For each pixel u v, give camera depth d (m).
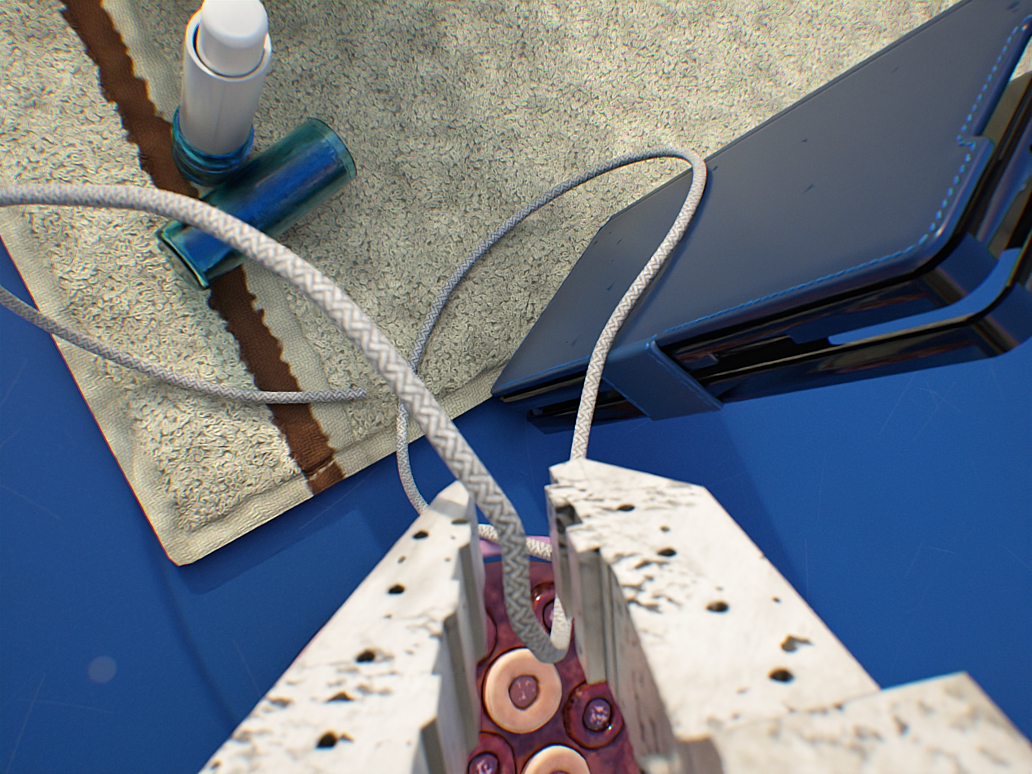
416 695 0.074
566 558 0.104
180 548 0.223
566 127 0.280
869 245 0.124
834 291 0.127
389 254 0.253
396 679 0.076
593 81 0.286
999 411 0.341
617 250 0.240
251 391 0.231
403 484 0.227
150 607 0.222
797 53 0.320
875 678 0.303
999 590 0.329
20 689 0.209
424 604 0.086
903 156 0.134
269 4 0.249
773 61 0.315
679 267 0.187
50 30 0.226
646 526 0.094
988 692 0.321
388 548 0.246
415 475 0.252
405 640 0.081
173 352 0.228
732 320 0.149
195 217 0.104
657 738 0.075
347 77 0.255
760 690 0.069
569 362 0.209
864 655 0.302
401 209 0.256
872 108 0.156
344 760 0.068
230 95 0.185
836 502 0.306
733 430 0.294
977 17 0.145
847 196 0.141
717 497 0.288
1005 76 0.126
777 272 0.144
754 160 0.193
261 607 0.232
